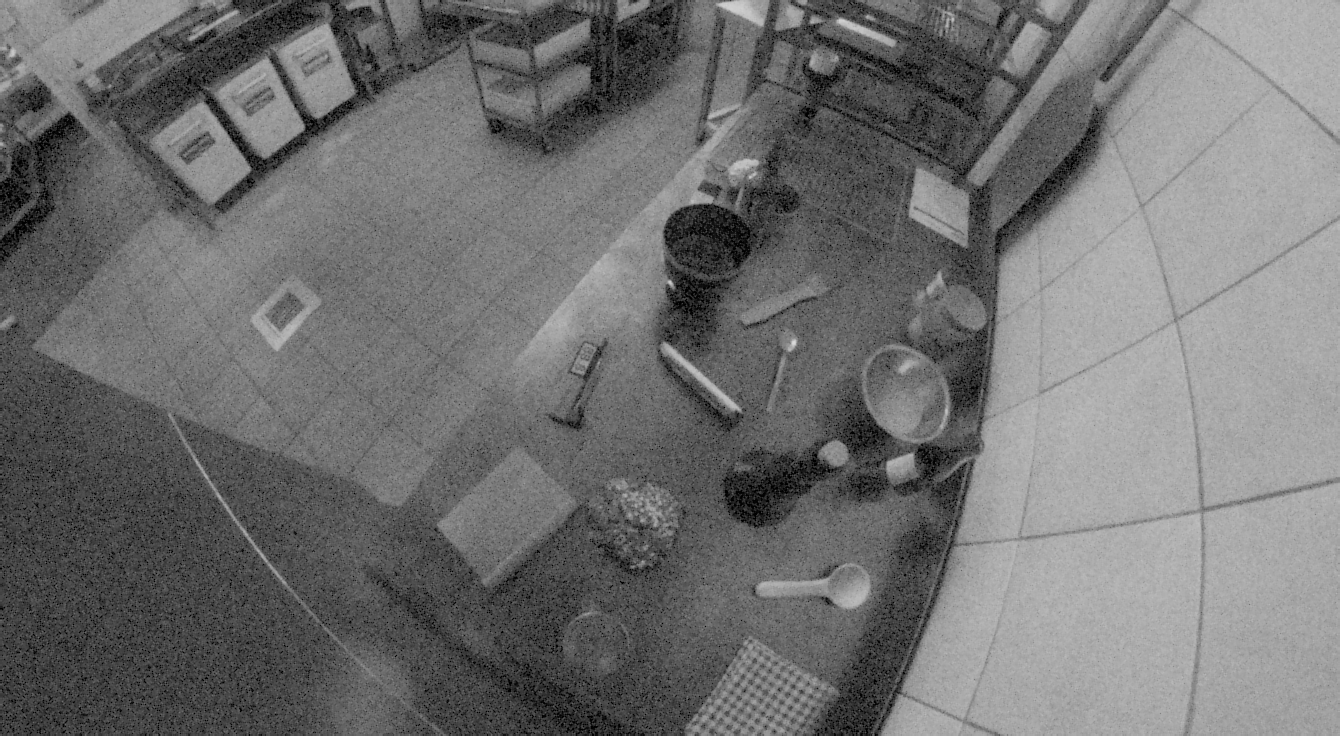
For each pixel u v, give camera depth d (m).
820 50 0.810
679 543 0.483
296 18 1.804
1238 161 0.208
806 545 0.486
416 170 1.982
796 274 0.690
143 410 0.277
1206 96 0.253
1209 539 0.154
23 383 0.148
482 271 1.689
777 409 0.574
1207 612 0.131
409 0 2.575
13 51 1.787
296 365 1.426
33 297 1.439
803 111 0.917
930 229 0.777
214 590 0.189
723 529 0.494
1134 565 0.202
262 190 1.906
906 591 0.448
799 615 0.443
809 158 0.850
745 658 0.414
